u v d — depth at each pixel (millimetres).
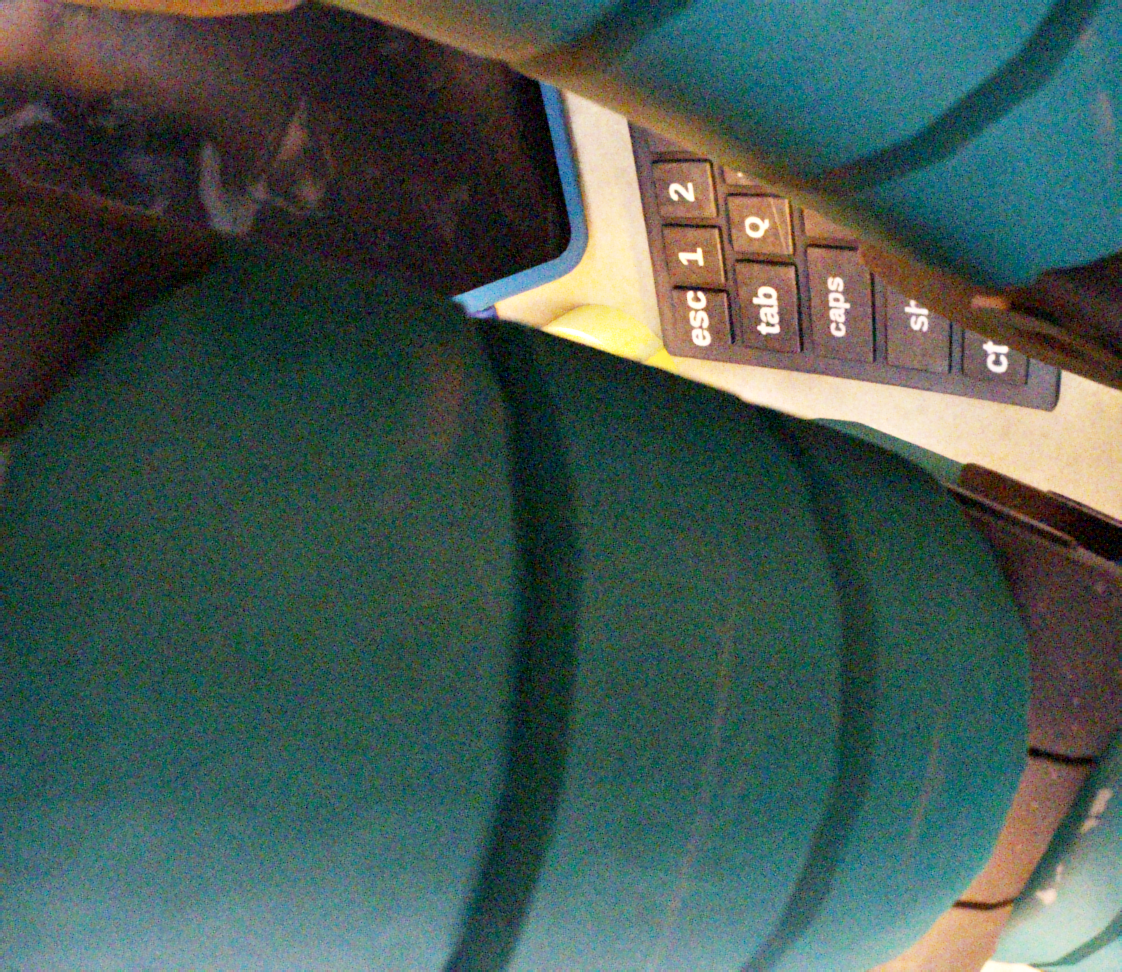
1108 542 56
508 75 218
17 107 158
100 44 162
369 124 205
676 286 230
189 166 186
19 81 156
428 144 215
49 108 162
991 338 52
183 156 185
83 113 167
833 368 214
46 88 160
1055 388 177
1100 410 176
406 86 205
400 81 204
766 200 197
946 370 191
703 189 206
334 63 194
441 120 214
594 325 259
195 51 175
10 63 153
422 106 210
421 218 222
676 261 223
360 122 204
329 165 204
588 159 243
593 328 258
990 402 198
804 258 202
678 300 230
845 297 199
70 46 159
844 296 199
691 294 226
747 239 207
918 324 190
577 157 245
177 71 175
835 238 192
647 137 207
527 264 243
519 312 298
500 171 228
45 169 168
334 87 196
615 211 247
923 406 213
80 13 156
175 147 183
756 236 204
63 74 161
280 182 200
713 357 236
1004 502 64
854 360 207
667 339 242
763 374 244
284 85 190
